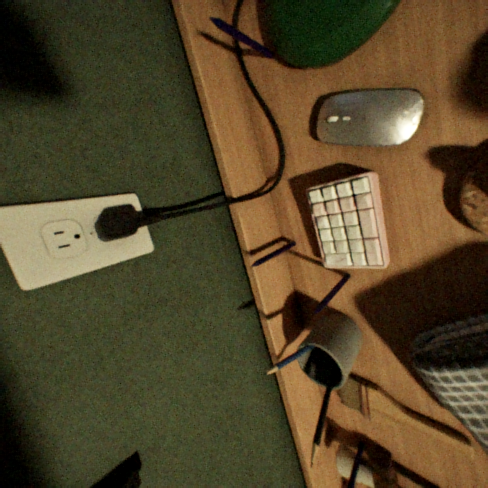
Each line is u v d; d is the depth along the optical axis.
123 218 0.218
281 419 0.397
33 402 0.184
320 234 0.314
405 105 0.228
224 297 0.333
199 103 0.336
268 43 0.317
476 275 0.241
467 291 0.249
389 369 0.333
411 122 0.232
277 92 0.328
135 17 0.278
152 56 0.288
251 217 0.345
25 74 0.201
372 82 0.253
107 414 0.217
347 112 0.255
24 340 0.183
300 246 0.377
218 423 0.304
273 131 0.350
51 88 0.212
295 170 0.344
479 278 0.240
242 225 0.330
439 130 0.228
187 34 0.296
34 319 0.188
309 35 0.256
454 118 0.220
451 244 0.247
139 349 0.242
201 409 0.288
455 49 0.210
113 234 0.210
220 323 0.323
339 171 0.302
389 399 0.337
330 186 0.281
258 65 0.336
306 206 0.349
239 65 0.357
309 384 0.414
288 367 0.374
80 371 0.206
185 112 0.316
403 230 0.272
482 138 0.213
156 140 0.280
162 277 0.269
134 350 0.239
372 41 0.244
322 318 0.367
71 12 0.232
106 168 0.237
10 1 0.202
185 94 0.319
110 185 0.238
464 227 0.236
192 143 0.319
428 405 0.312
